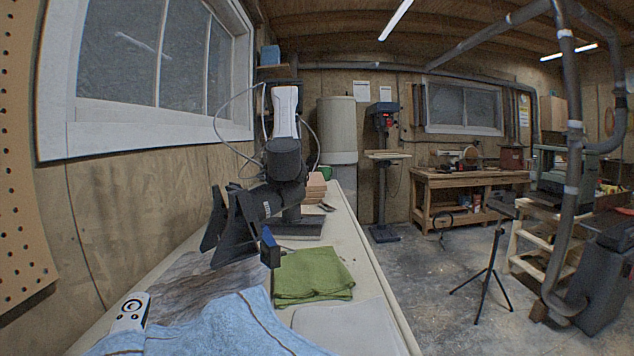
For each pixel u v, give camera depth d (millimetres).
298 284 445
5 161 120
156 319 308
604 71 1961
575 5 679
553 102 2815
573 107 824
